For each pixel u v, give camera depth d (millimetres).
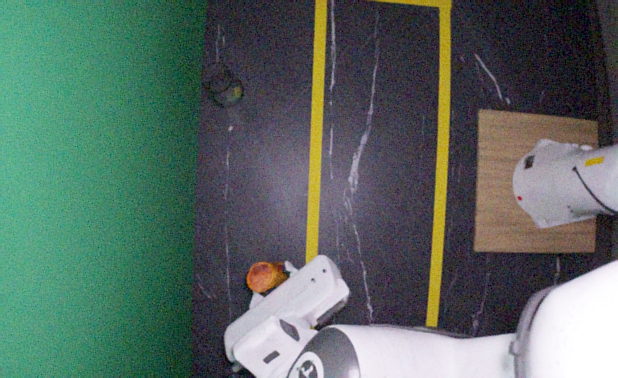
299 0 647
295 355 354
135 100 402
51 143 262
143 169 434
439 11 647
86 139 310
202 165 647
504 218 637
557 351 121
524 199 618
